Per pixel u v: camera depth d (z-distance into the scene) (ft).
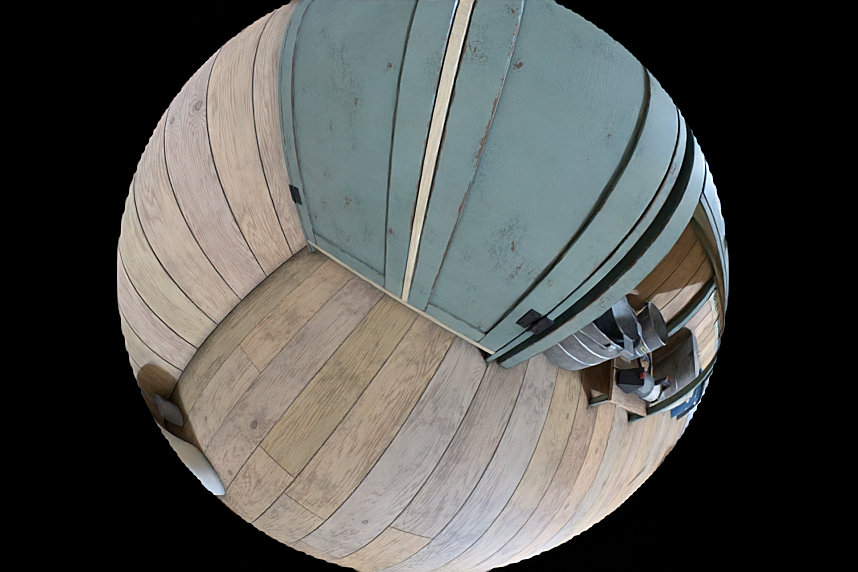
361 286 2.309
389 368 1.787
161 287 0.740
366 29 0.477
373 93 0.789
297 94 0.939
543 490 1.008
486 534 0.669
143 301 0.474
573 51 0.253
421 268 1.514
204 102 0.417
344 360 1.754
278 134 1.342
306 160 1.386
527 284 1.133
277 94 1.024
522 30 0.289
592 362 1.645
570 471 1.113
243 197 1.386
